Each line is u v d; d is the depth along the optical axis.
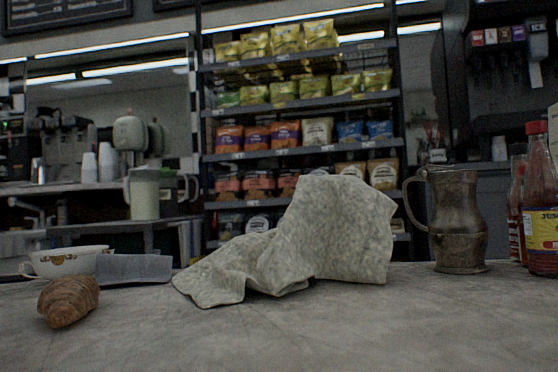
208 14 2.347
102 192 2.528
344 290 0.513
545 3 1.616
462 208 0.575
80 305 0.432
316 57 1.958
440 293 0.468
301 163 2.387
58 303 0.419
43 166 2.531
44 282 0.715
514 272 0.557
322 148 1.873
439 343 0.315
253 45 2.031
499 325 0.347
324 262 0.577
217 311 0.450
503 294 0.447
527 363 0.270
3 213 2.893
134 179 1.969
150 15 2.423
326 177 0.585
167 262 0.688
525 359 0.276
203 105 2.018
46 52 2.550
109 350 0.345
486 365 0.271
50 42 2.555
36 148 2.639
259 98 1.990
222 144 2.044
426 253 1.949
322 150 1.872
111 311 0.479
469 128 1.824
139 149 2.546
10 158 2.593
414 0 2.178
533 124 0.529
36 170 2.501
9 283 0.727
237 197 1.994
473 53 1.710
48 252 0.732
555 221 0.505
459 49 1.906
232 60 2.096
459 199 0.577
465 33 1.817
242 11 2.306
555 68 1.762
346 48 1.874
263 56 2.014
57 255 0.652
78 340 0.377
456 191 0.578
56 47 2.544
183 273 0.612
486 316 0.374
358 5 2.169
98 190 2.494
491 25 1.745
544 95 1.765
